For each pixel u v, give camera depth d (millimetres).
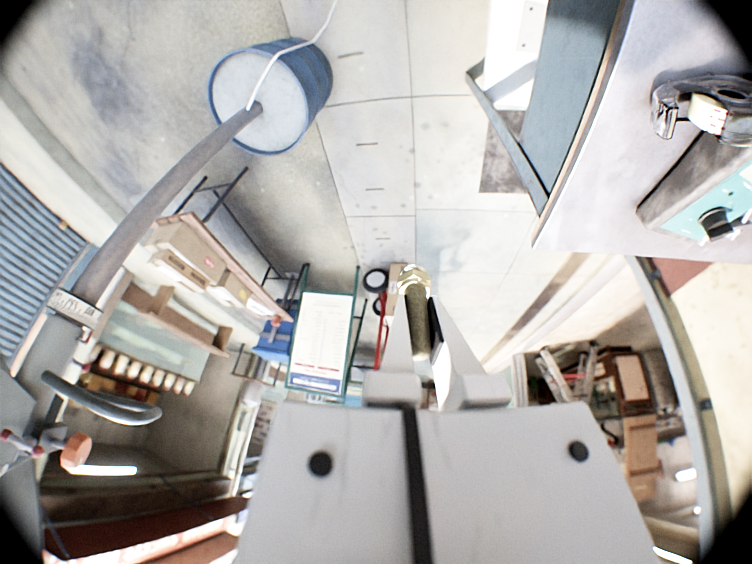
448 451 51
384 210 1262
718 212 118
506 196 1054
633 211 199
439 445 53
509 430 55
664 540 1426
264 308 1470
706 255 209
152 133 950
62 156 976
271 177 1162
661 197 159
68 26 441
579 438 51
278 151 691
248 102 553
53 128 851
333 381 1481
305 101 542
